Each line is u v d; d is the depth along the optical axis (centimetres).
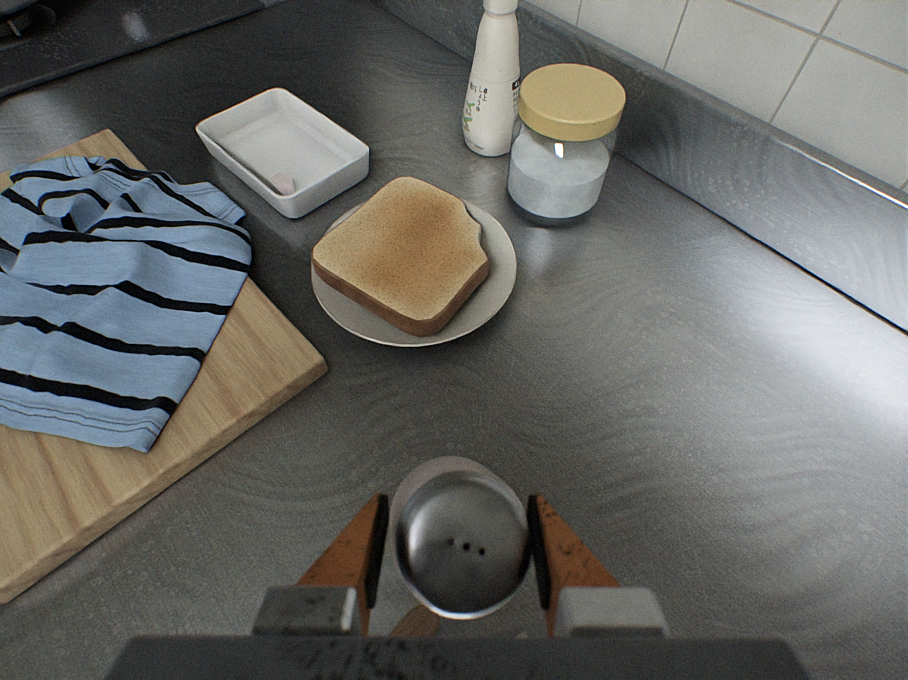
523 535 14.3
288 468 33.0
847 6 32.4
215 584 29.2
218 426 32.4
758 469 33.0
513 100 46.6
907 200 34.9
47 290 38.1
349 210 46.4
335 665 9.3
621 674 9.1
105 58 59.8
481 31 42.7
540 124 38.4
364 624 13.2
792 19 35.0
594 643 9.7
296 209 44.4
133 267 35.9
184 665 9.3
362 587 12.9
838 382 36.6
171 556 30.0
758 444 34.0
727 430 34.5
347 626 10.9
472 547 14.1
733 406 35.6
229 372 34.6
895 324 39.4
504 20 41.5
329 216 45.9
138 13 65.3
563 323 39.4
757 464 33.2
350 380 36.6
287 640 9.7
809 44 35.0
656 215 46.2
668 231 45.0
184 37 63.6
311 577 12.4
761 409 35.4
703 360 37.6
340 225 39.1
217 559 29.9
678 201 47.2
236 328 36.6
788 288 41.5
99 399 32.4
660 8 41.3
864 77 33.7
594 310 40.2
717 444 34.0
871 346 38.4
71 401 32.2
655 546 30.4
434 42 63.1
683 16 40.3
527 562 14.2
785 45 36.1
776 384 36.5
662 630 10.7
